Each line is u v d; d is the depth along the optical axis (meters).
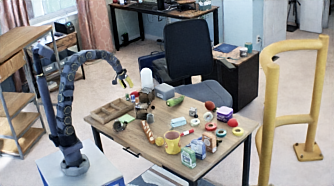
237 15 4.519
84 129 3.603
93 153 2.103
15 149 3.246
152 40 5.839
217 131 2.040
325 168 2.746
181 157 1.819
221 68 3.469
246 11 4.398
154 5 4.779
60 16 4.823
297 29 5.840
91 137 3.464
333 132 3.172
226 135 2.027
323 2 5.353
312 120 2.748
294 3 5.873
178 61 3.136
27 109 4.083
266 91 2.115
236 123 2.069
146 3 4.923
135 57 5.238
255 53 3.506
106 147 3.297
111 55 1.983
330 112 3.481
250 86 3.599
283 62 4.671
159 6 4.544
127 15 5.668
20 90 4.464
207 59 3.181
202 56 3.176
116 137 2.110
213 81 3.248
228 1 4.528
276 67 2.021
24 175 2.989
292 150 3.010
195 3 4.442
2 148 3.272
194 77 4.475
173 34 3.065
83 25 5.004
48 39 4.258
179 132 2.096
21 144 3.316
